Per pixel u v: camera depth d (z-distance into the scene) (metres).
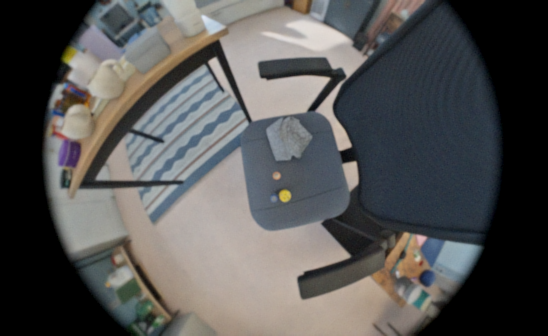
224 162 0.914
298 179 0.436
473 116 0.064
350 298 0.624
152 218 0.784
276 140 0.410
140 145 0.945
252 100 1.041
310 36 1.304
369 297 0.606
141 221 0.774
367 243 0.368
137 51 0.163
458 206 0.080
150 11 0.241
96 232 0.429
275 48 1.223
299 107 1.024
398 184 0.201
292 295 0.661
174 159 0.913
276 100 1.040
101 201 0.616
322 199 0.409
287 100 1.040
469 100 0.065
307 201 0.409
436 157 0.131
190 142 0.947
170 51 0.229
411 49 0.120
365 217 0.495
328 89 0.392
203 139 0.953
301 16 1.473
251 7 1.314
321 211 0.393
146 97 0.264
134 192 0.836
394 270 0.237
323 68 0.274
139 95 0.223
